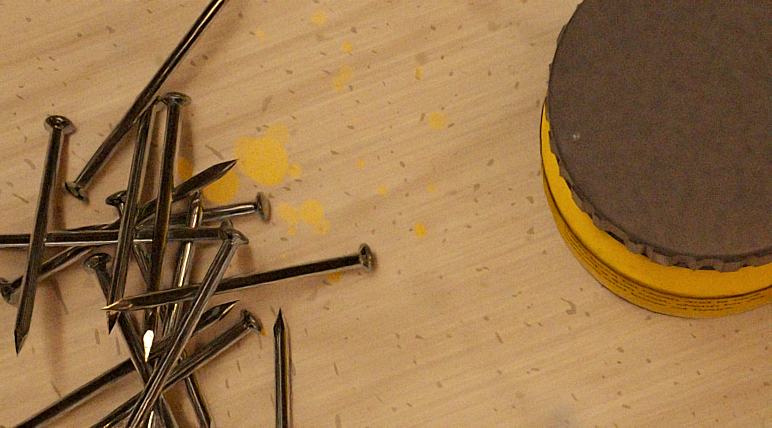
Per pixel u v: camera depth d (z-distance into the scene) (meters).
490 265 0.628
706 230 0.549
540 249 0.628
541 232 0.629
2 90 0.647
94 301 0.631
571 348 0.621
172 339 0.599
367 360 0.623
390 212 0.633
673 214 0.550
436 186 0.634
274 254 0.632
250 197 0.636
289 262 0.631
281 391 0.618
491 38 0.643
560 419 0.617
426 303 0.626
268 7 0.648
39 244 0.615
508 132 0.636
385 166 0.636
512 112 0.637
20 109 0.645
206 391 0.624
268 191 0.636
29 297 0.605
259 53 0.645
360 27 0.646
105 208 0.637
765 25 0.560
